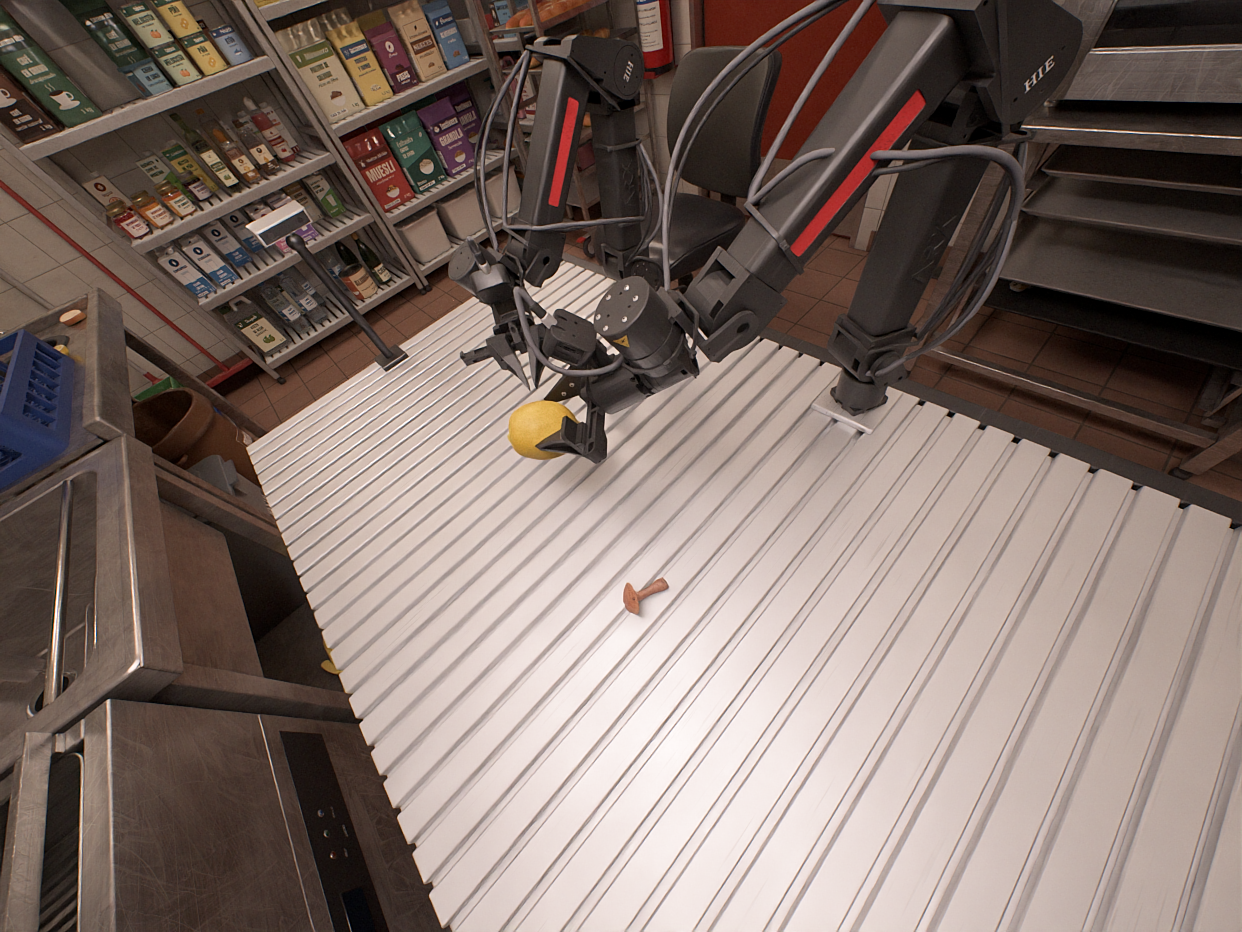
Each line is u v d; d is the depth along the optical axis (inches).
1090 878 12.41
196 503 37.62
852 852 13.71
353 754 29.62
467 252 22.41
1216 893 11.80
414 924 23.50
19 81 60.51
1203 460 43.35
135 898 15.11
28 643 34.16
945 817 13.74
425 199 98.48
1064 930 11.96
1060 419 53.18
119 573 24.20
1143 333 44.97
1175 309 41.79
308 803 23.72
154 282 87.67
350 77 83.84
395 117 97.95
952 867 13.39
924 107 11.80
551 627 20.10
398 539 25.31
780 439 24.02
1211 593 16.12
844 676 16.57
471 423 30.27
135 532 26.36
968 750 14.58
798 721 16.02
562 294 37.64
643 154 23.94
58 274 78.90
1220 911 11.61
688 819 15.01
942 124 13.13
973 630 16.59
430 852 15.97
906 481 20.80
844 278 78.20
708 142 61.76
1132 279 45.14
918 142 14.15
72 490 30.72
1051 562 17.44
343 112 84.13
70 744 18.39
